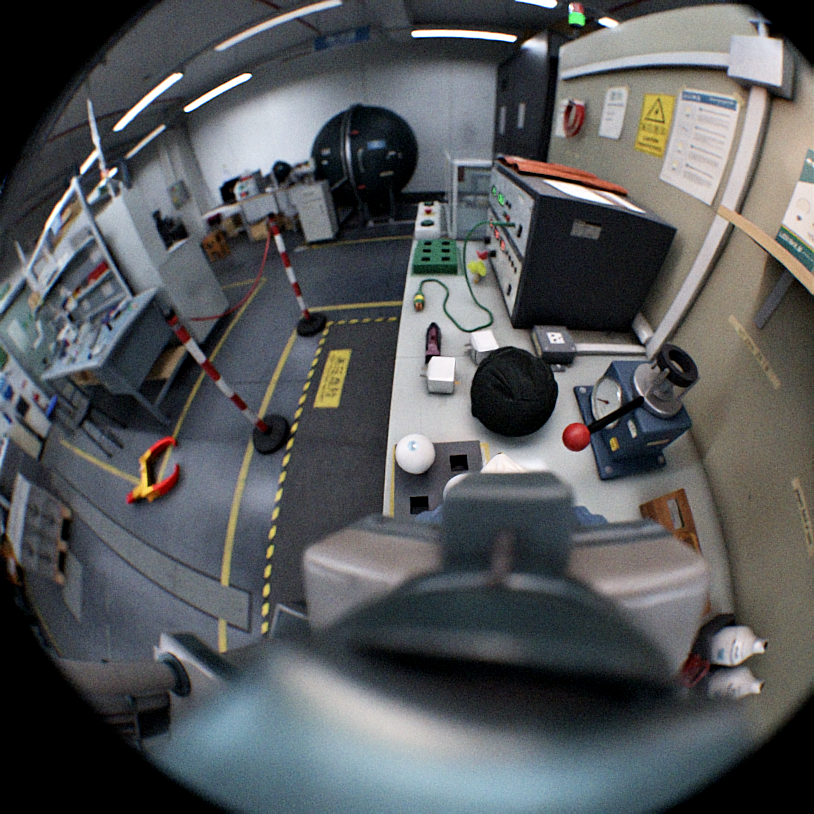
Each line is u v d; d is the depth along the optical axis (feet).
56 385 4.236
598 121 1.988
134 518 2.835
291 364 5.543
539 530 0.171
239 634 2.172
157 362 4.827
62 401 4.349
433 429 1.702
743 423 1.078
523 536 0.173
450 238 3.299
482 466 1.422
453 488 0.198
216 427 4.473
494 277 2.820
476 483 0.210
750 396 1.027
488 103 9.034
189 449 4.090
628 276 1.802
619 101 1.485
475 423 1.729
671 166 1.298
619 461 1.481
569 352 1.938
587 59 1.510
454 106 9.226
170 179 7.863
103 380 2.987
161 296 4.295
